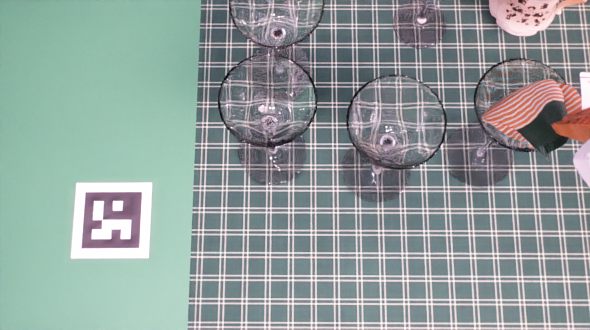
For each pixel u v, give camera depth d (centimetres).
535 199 87.4
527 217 86.9
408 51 92.6
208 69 92.1
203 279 85.1
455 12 94.1
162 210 87.4
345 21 93.8
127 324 83.8
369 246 86.0
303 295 84.5
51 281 85.2
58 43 93.3
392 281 84.9
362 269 85.3
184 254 86.0
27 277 85.3
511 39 93.0
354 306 84.2
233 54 92.6
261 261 85.6
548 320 83.6
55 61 92.6
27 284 85.1
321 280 85.0
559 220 86.7
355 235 86.4
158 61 92.5
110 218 87.1
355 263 85.5
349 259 85.6
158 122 90.4
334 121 90.2
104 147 89.5
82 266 85.6
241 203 87.5
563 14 93.9
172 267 85.6
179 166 88.8
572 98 70.7
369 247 86.0
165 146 89.5
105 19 94.1
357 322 83.7
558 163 88.6
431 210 87.1
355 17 93.9
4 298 84.7
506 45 92.8
